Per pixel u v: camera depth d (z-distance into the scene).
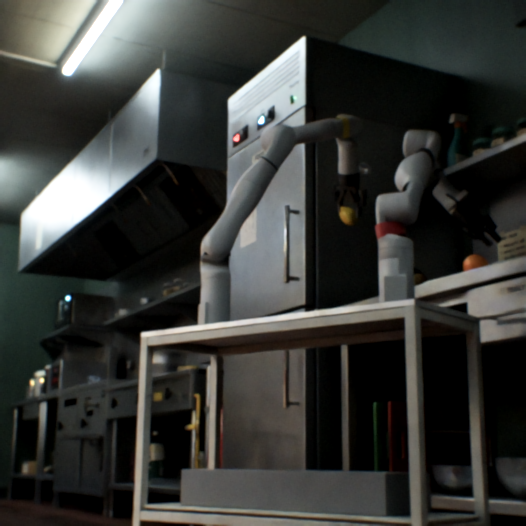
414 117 3.594
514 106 3.402
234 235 2.709
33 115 5.705
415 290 2.684
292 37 4.619
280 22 4.463
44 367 8.269
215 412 2.821
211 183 5.446
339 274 3.276
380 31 4.307
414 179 2.383
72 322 7.452
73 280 8.552
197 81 4.666
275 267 3.415
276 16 4.404
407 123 3.570
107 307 7.622
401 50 4.127
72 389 6.283
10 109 5.613
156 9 4.348
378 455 2.966
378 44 4.310
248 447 3.459
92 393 5.855
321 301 3.216
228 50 4.770
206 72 5.042
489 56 3.565
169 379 4.639
